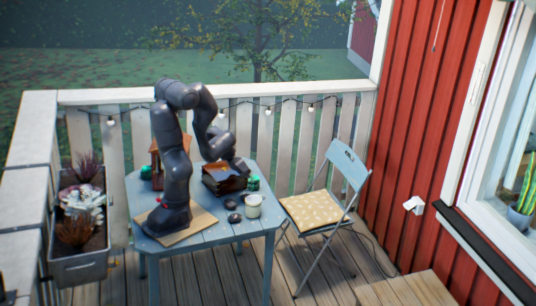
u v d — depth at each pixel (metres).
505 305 2.432
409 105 3.016
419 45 2.867
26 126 2.315
